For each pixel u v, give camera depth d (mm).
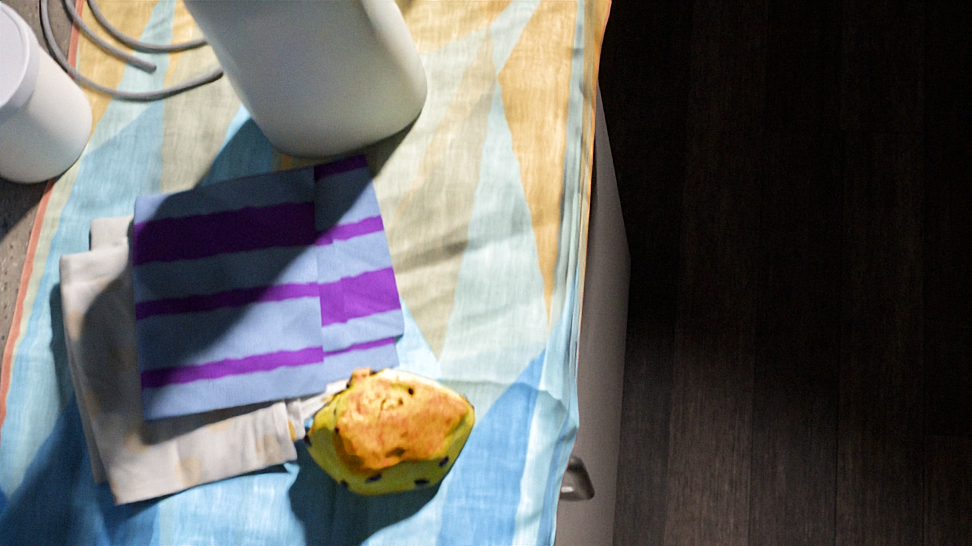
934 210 1666
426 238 768
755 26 1769
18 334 788
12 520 758
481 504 721
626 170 1740
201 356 746
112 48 829
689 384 1651
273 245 767
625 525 1615
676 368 1658
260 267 762
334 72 707
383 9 699
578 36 809
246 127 804
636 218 1720
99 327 759
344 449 699
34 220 809
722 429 1629
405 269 765
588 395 1204
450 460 723
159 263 763
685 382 1652
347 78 715
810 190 1696
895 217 1671
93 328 758
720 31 1775
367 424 697
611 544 1493
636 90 1769
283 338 747
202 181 799
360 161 782
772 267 1676
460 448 726
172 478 746
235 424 742
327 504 734
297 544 730
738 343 1656
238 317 752
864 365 1626
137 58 825
